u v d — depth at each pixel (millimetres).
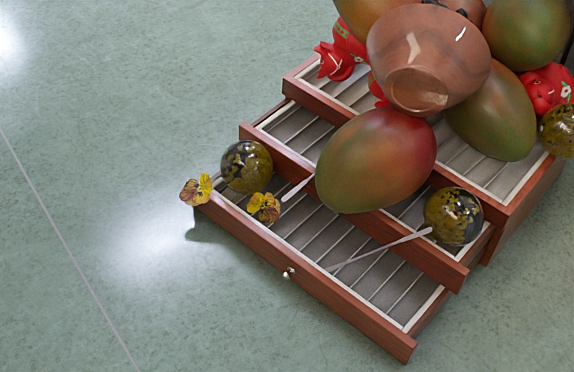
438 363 760
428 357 764
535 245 877
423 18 692
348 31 845
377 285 806
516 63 793
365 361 757
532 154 858
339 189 739
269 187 898
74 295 792
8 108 992
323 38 1140
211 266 830
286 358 755
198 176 924
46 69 1054
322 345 768
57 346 748
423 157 736
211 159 946
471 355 768
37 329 760
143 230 860
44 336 755
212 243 853
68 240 843
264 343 766
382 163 721
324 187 749
